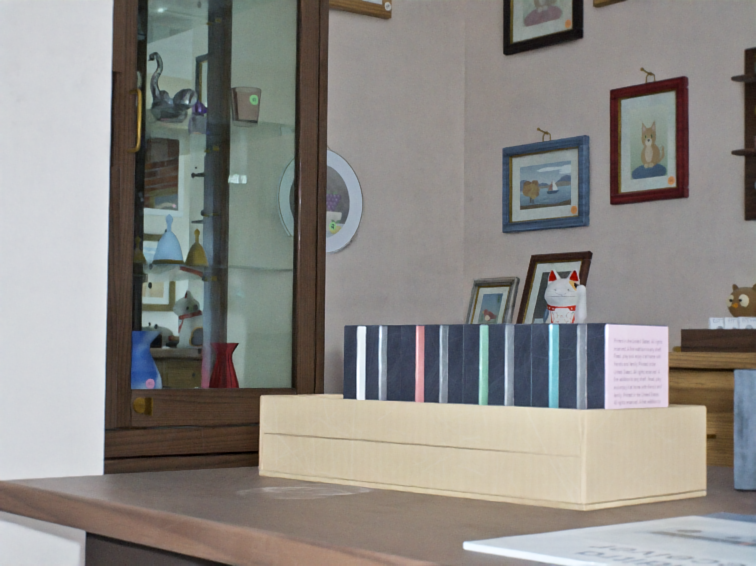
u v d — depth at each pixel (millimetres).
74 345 1227
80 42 1240
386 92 3189
